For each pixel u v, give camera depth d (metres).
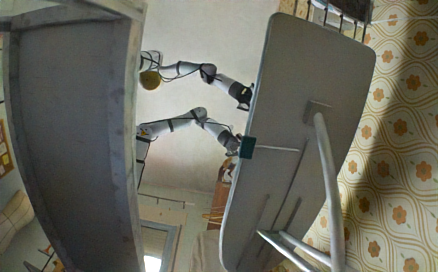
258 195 0.585
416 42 0.328
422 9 0.277
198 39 1.950
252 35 1.934
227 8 1.823
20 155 0.360
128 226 0.428
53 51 0.306
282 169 0.552
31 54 0.302
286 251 0.403
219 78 0.900
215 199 1.626
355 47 0.419
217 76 0.907
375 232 0.420
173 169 2.531
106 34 0.303
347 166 0.630
